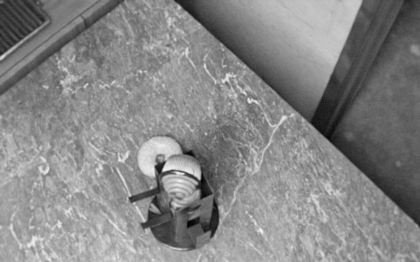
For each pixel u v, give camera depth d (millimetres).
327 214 1199
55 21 1590
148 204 1197
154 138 1226
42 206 1188
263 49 1896
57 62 1314
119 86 1295
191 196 1025
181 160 971
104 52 1327
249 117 1276
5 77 1526
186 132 1259
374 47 1535
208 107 1282
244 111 1281
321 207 1204
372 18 1380
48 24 1570
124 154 1236
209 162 1235
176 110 1277
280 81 1952
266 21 1768
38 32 1562
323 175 1230
